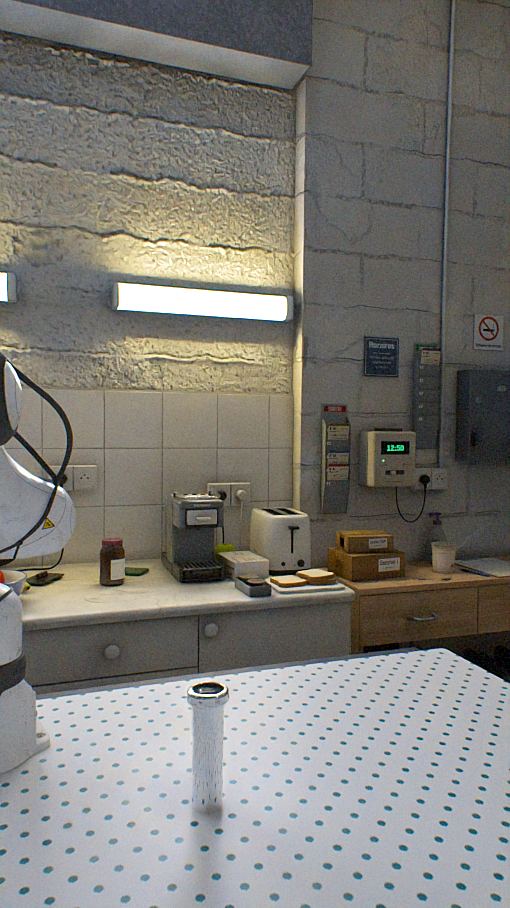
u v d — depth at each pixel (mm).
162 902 648
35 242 2154
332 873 690
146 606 1729
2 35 2093
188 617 1769
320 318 2403
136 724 1022
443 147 2544
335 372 2432
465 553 2658
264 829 762
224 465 2378
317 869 696
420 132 2508
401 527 2554
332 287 2414
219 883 674
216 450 2368
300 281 2394
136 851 722
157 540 2308
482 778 879
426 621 2202
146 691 1147
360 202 2437
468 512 2655
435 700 1123
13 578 1803
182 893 660
